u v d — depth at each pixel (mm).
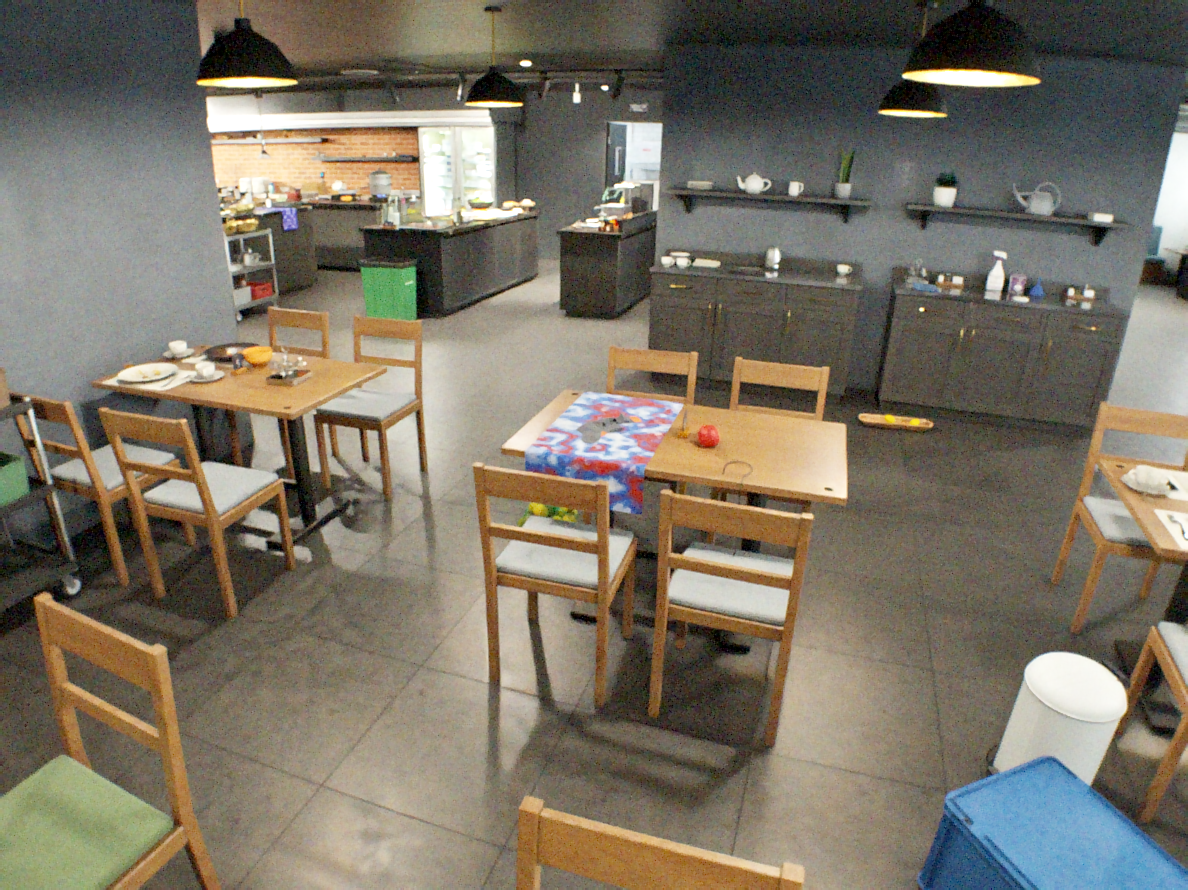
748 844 1980
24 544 3013
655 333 5629
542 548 2545
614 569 2441
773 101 5227
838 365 5275
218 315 4113
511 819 2046
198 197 3836
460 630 2855
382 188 10042
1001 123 4804
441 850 1942
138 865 1383
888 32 4294
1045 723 1942
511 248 9014
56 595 2950
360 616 2917
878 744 2329
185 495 2839
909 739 2347
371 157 11816
